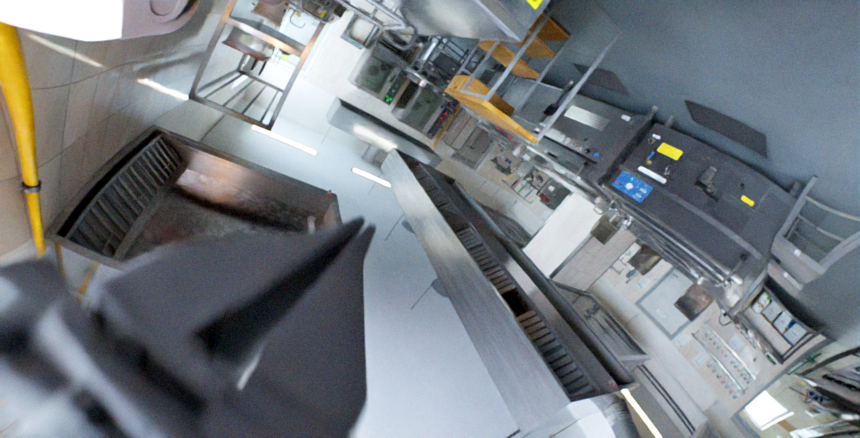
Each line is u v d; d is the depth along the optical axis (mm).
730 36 943
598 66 2423
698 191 1912
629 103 2689
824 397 1931
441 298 3874
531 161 4341
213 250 59
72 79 573
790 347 3058
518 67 2403
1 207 482
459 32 925
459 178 8982
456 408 2440
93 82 713
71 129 683
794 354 3009
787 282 1521
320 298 67
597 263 3934
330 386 50
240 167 1921
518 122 3618
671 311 5292
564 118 3088
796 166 1205
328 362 54
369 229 109
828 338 2761
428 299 3683
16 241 539
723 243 1681
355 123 6136
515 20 667
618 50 1942
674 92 1893
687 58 1418
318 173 4991
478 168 8958
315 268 89
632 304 5973
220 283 54
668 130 2210
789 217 1206
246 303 56
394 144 6694
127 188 1240
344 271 81
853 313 1888
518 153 4245
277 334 53
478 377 2946
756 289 2095
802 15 625
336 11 2889
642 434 3546
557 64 3026
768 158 1480
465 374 2883
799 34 666
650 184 2224
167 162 1658
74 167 807
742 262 1539
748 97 1210
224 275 56
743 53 959
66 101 587
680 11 1097
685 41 1291
